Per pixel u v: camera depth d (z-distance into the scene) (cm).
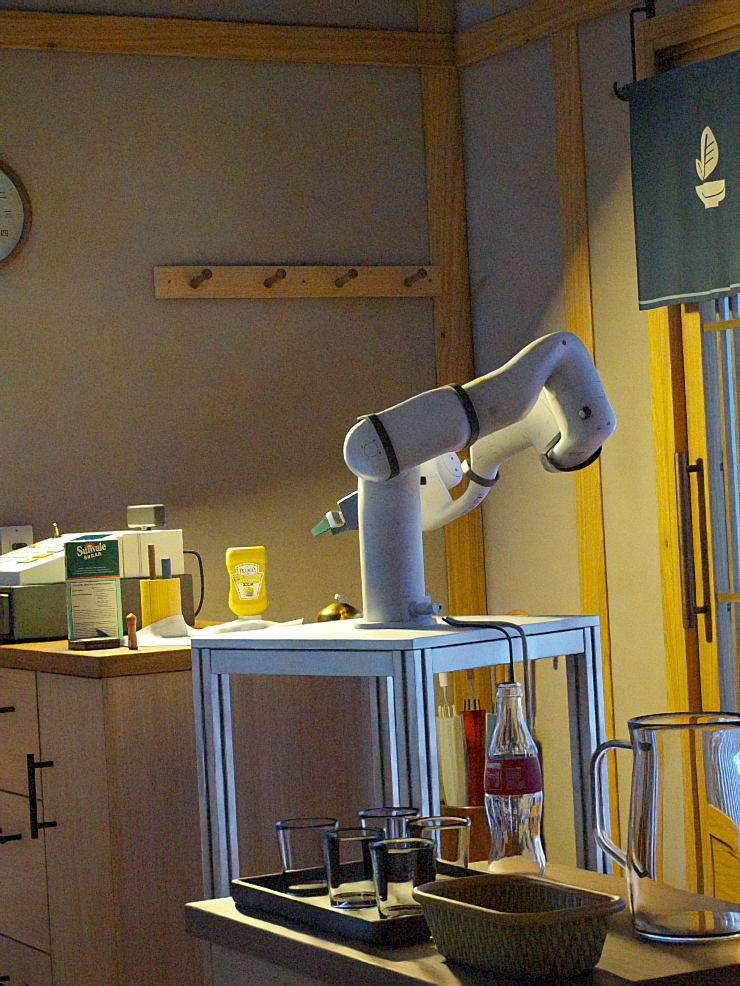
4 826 410.6
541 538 527.6
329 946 182.6
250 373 522.4
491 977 167.9
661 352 482.8
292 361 527.4
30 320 497.9
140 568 422.3
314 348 530.2
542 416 360.0
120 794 365.8
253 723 377.1
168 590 403.7
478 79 541.9
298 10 530.2
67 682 380.2
